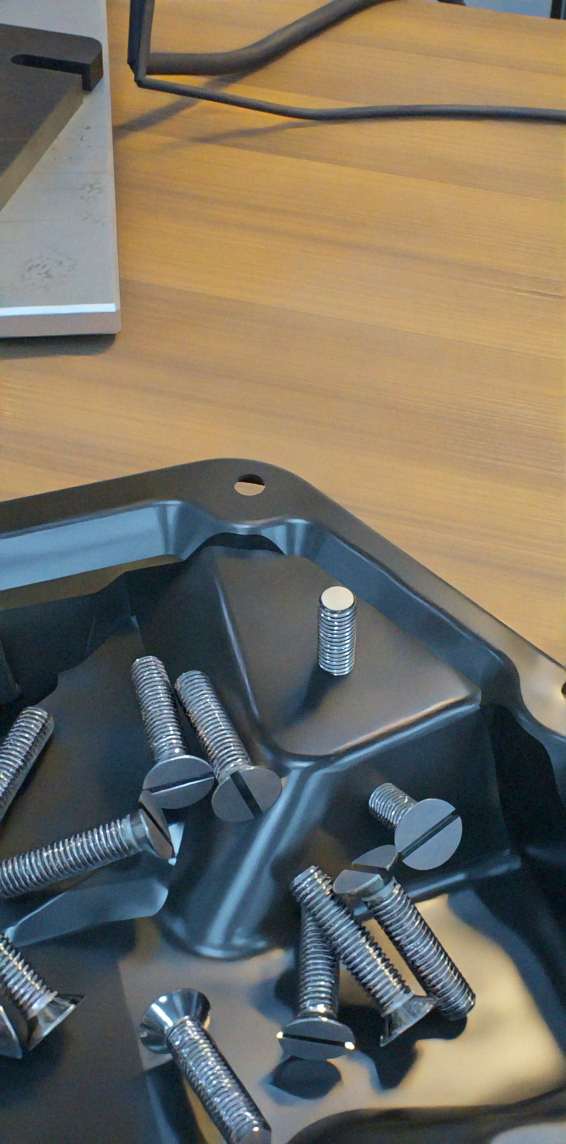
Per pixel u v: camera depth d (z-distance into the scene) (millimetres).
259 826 369
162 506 413
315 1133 339
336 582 404
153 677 387
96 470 488
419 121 628
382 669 387
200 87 604
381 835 377
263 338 533
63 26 646
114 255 540
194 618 403
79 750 395
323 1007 347
